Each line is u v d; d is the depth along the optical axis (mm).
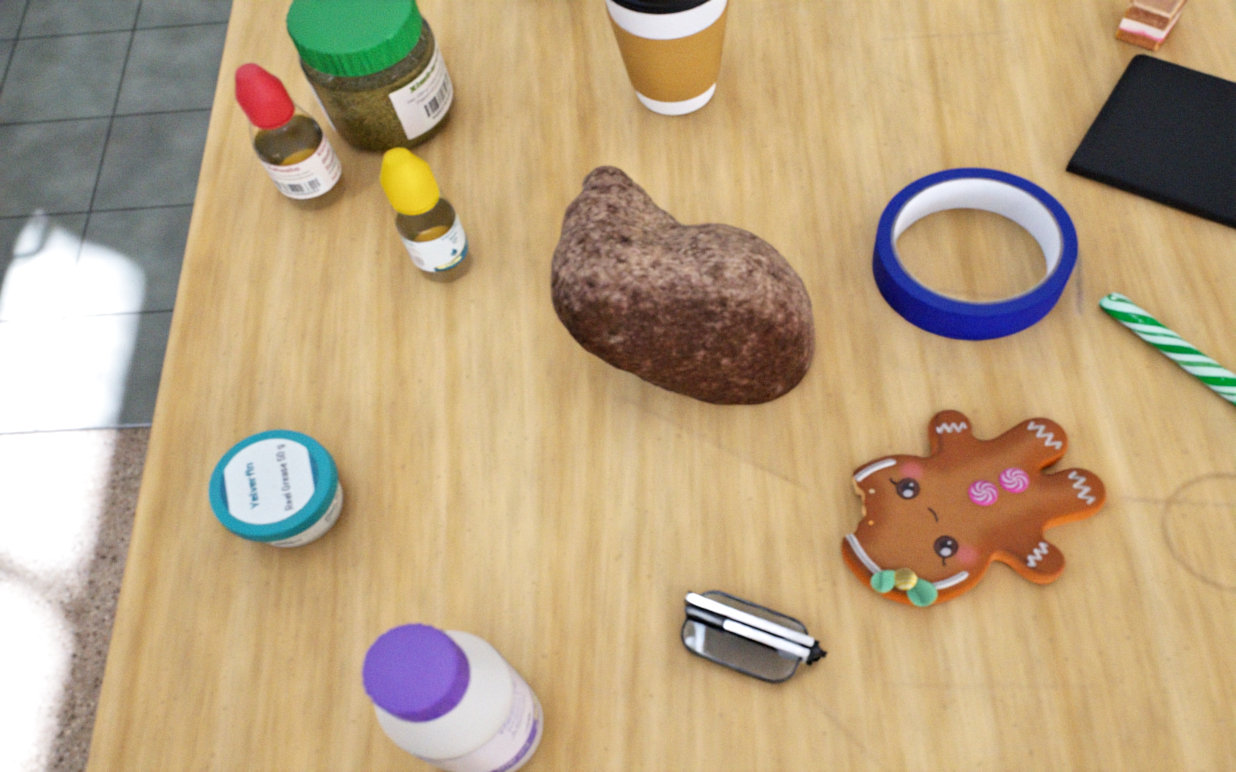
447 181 650
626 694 506
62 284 1707
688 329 517
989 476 526
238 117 686
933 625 508
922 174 623
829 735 490
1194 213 592
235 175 666
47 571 1495
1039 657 498
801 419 561
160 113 1851
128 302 1681
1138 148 608
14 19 1985
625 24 588
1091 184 610
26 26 1974
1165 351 554
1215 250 585
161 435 589
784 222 616
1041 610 507
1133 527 521
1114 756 476
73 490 1548
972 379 563
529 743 480
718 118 654
